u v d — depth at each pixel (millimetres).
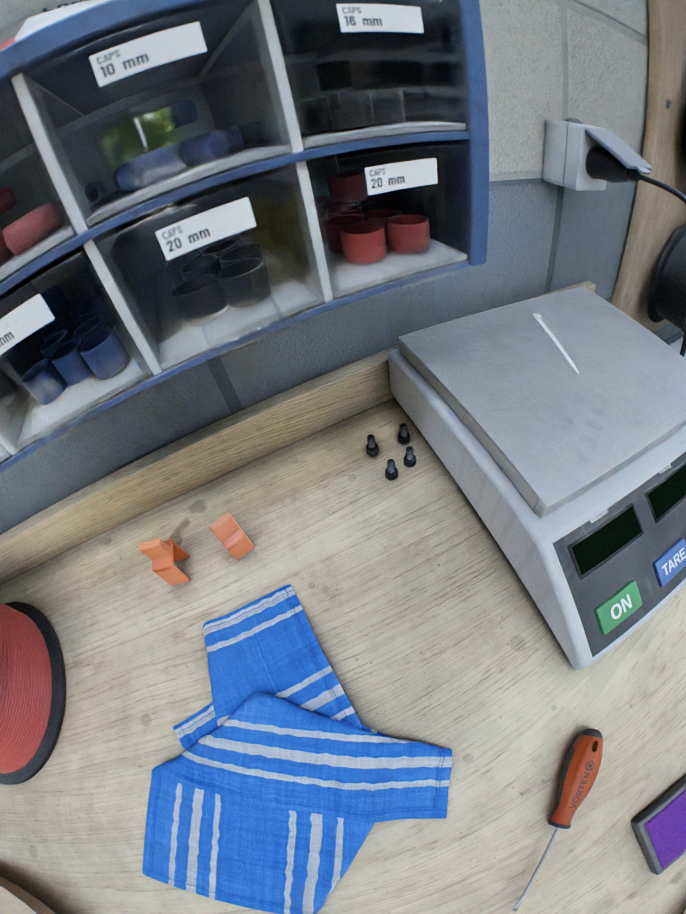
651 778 153
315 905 144
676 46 151
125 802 206
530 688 229
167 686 273
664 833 113
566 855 139
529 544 240
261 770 212
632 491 234
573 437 249
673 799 129
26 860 152
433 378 319
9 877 133
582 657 207
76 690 274
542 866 139
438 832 176
